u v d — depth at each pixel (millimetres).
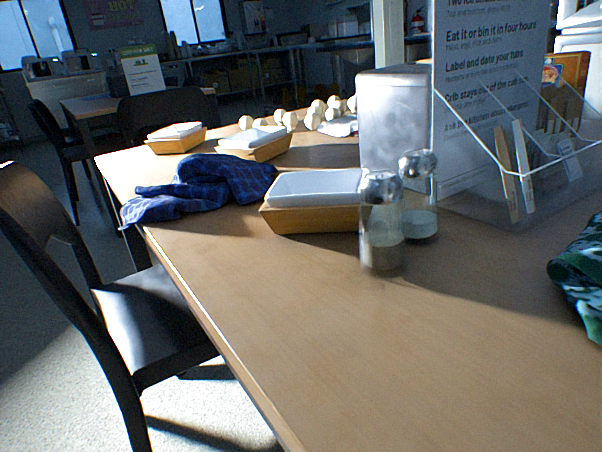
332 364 268
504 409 220
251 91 8188
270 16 7904
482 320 288
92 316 559
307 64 8089
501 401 225
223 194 556
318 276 369
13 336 1611
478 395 231
